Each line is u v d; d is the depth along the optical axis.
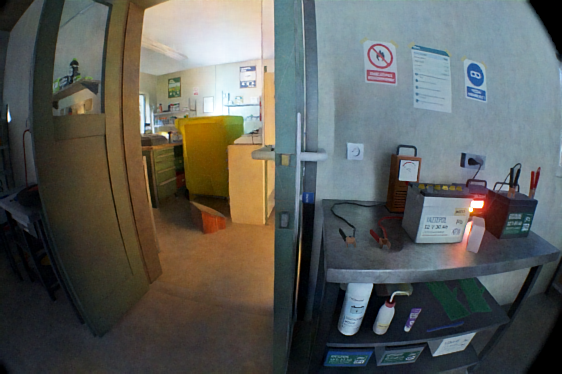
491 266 0.390
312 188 0.998
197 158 3.203
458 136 0.790
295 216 0.483
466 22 0.615
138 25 1.116
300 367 0.886
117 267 1.137
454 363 0.587
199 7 2.188
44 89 0.603
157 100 5.517
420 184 0.575
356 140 0.912
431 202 0.521
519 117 0.651
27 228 0.785
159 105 5.217
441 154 0.833
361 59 0.815
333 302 0.572
